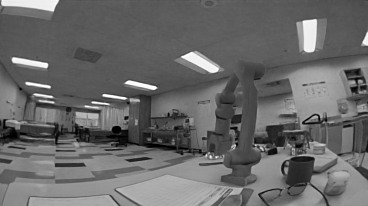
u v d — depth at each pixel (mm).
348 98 1552
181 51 2383
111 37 1749
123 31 1642
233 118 7165
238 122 6934
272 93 5627
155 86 4621
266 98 6219
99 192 245
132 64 2842
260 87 4717
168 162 2654
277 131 4159
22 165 909
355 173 119
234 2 1071
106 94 5492
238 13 1273
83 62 2446
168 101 5193
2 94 1697
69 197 170
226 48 2233
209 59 2702
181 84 4460
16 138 2361
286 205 150
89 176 1408
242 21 1433
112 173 1709
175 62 2852
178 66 3065
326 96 1968
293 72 2553
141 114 5441
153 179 392
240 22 1462
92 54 2187
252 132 363
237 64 367
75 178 1213
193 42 2074
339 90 1732
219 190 295
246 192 261
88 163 2021
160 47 2216
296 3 790
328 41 1317
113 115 6877
